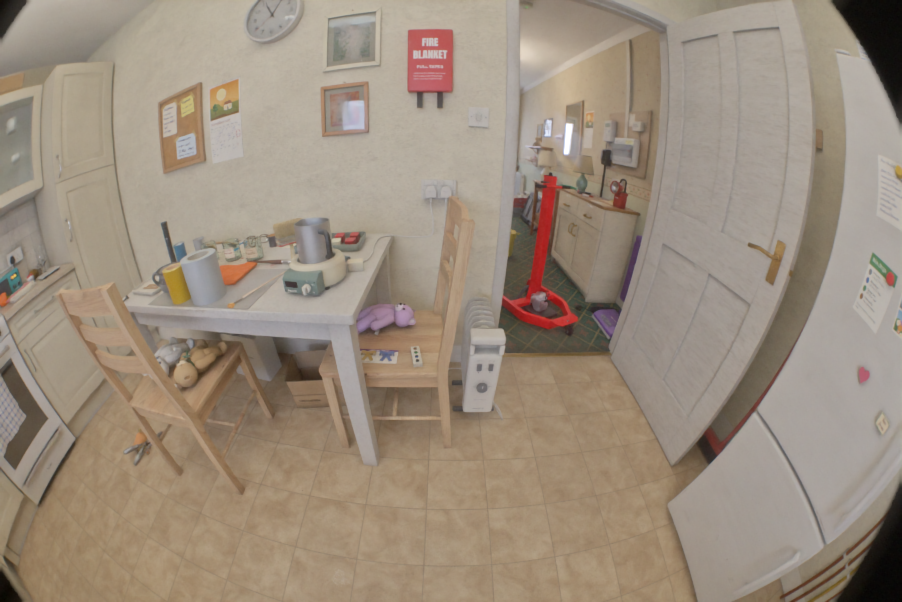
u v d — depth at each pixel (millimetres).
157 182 1168
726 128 614
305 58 927
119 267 1260
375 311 1153
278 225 841
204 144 1090
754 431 462
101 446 832
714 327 839
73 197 773
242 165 1167
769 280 541
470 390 1172
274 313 721
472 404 1215
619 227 1983
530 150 4643
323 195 1254
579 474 1027
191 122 1011
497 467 1100
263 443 1143
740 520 383
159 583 423
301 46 894
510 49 893
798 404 315
